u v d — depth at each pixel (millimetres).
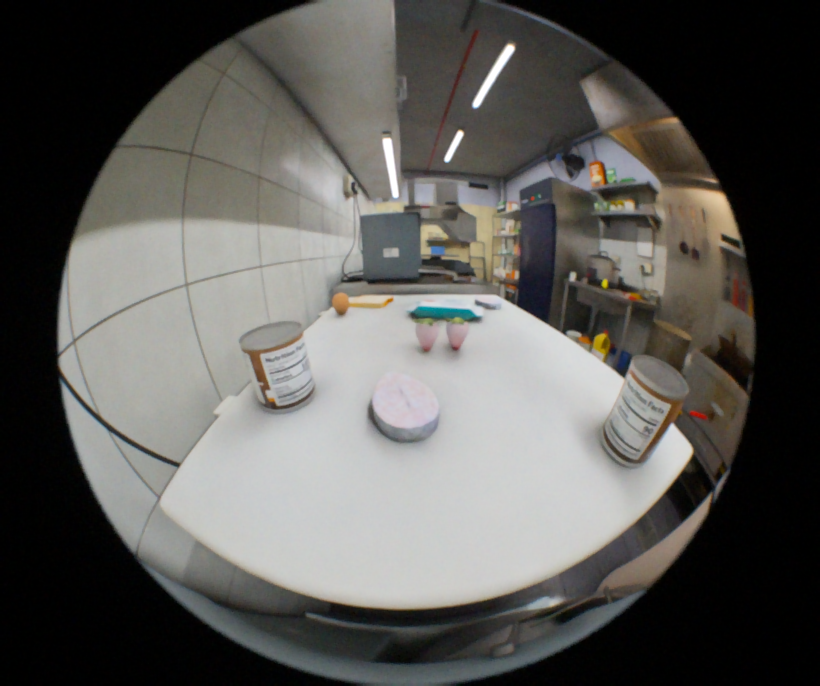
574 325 2045
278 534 84
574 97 611
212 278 239
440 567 74
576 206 1543
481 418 196
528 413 194
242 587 100
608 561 231
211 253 227
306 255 590
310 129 436
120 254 61
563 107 858
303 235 555
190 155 110
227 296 279
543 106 994
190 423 178
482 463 146
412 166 3441
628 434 102
